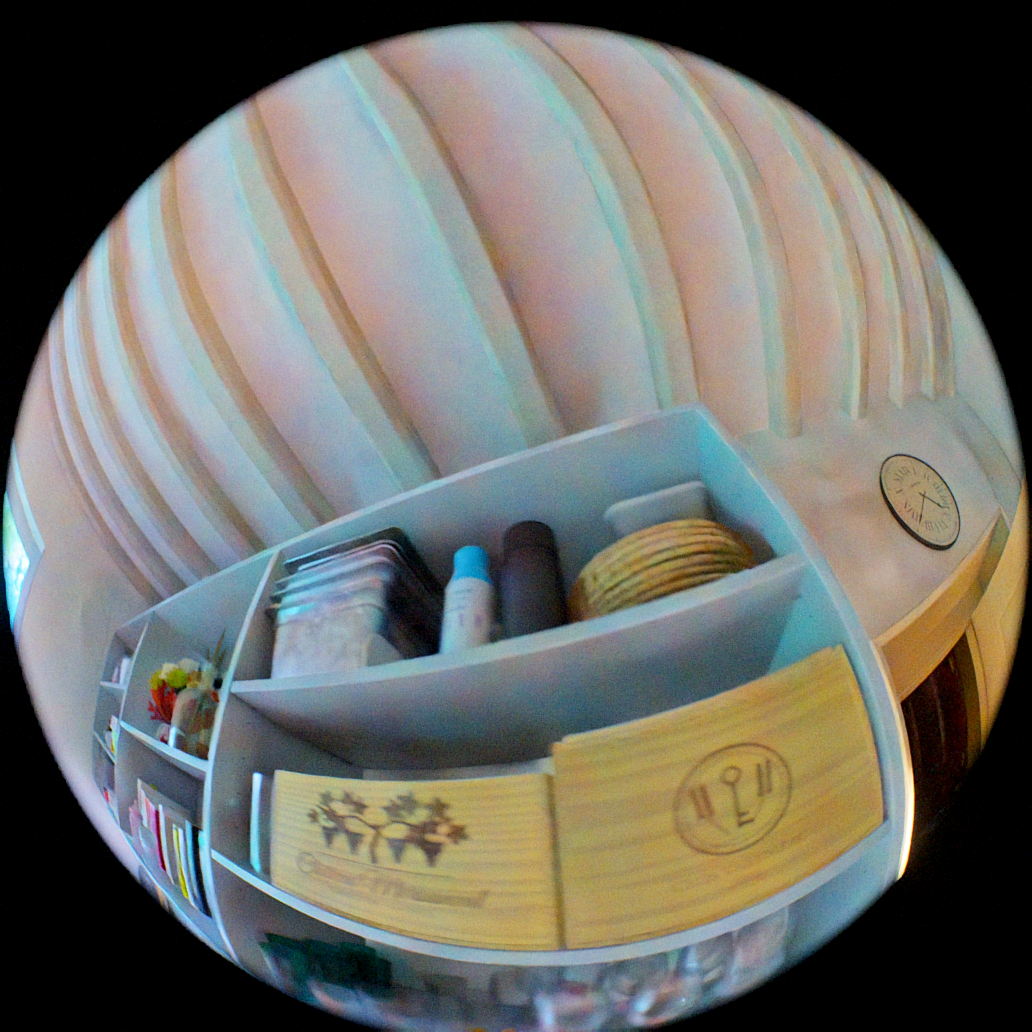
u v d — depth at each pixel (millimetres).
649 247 597
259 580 717
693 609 322
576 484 603
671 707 478
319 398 863
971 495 414
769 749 209
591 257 680
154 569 1132
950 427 584
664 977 178
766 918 201
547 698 418
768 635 375
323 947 235
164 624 840
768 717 228
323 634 502
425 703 418
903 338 586
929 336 518
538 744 533
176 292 492
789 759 195
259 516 1092
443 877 215
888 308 575
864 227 384
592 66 232
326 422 910
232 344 713
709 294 720
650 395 912
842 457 777
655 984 168
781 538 350
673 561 368
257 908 204
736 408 929
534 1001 190
